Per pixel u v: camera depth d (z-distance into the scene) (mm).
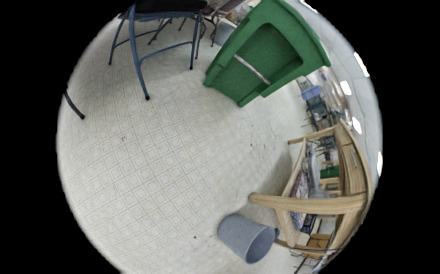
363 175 155
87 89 255
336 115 2077
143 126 462
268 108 1197
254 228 385
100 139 316
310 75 3567
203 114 675
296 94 2850
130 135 416
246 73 605
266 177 858
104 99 344
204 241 454
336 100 3001
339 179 760
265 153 926
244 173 734
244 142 809
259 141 917
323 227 2024
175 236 392
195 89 690
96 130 306
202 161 593
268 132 1044
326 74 2836
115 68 385
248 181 736
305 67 350
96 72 287
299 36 222
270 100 1308
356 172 212
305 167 761
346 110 2596
